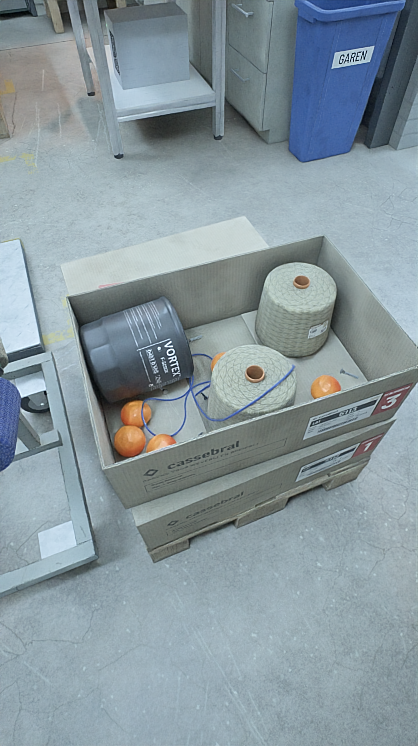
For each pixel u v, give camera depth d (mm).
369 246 1777
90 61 2517
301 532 1104
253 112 2194
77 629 982
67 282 1170
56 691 916
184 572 1051
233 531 1107
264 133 2284
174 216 1914
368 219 1885
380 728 874
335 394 712
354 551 1075
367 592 1021
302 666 937
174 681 924
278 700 903
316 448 872
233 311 1064
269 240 1807
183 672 933
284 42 1918
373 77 1923
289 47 1942
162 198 1998
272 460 857
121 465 647
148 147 2279
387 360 865
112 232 1850
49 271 1706
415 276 1667
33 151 2267
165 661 945
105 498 1162
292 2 1807
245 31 2025
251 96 2163
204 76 2802
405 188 2025
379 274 1675
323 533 1102
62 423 1085
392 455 1227
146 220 1898
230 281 977
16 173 2140
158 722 884
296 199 1981
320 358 996
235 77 2262
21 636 976
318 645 959
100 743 865
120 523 1122
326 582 1035
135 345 814
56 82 2789
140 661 945
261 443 769
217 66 2030
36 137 2356
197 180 2085
